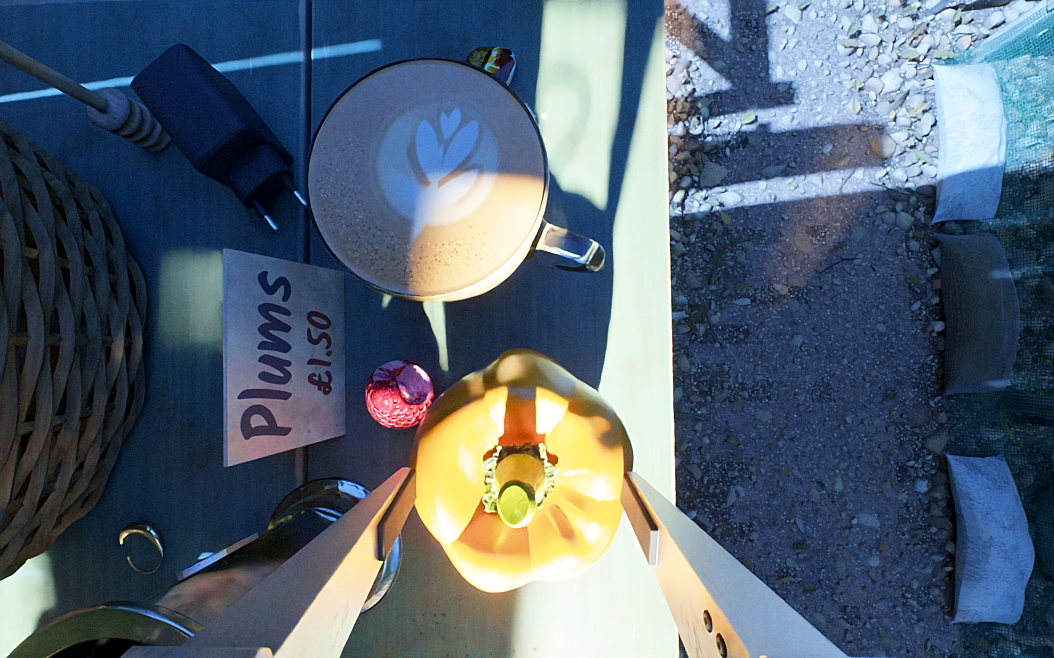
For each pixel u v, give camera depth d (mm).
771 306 1029
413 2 215
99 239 192
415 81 136
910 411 1011
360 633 206
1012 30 958
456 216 134
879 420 1004
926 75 1048
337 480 206
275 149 199
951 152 974
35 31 224
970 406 1013
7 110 223
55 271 162
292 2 218
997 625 983
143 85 180
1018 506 926
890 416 1005
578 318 206
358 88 137
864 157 1032
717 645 72
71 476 179
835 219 1029
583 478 133
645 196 207
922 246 1030
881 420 1004
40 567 214
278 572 80
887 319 1016
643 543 110
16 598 214
